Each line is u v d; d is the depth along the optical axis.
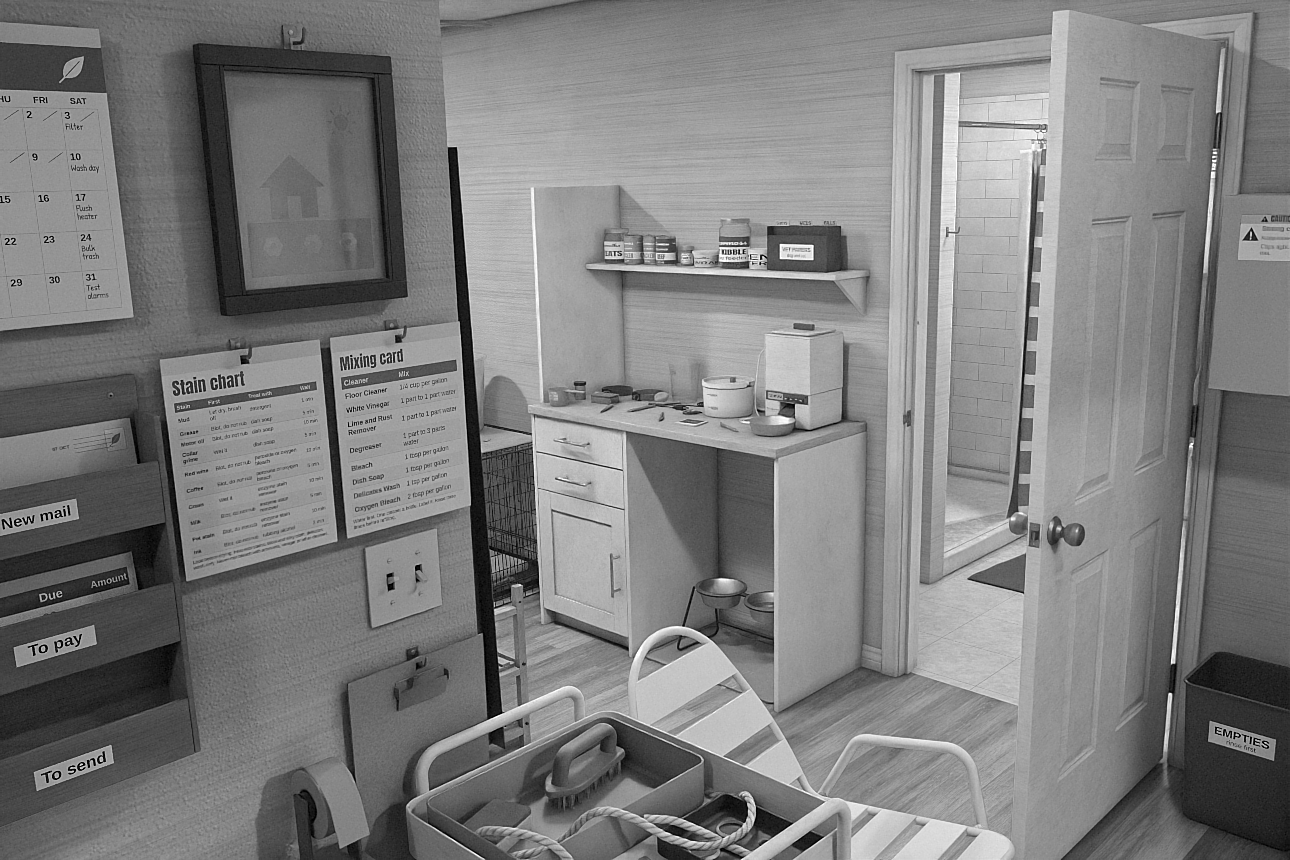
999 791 3.235
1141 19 3.055
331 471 1.460
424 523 1.577
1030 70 5.834
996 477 6.344
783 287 4.053
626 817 1.491
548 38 4.665
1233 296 2.781
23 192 1.140
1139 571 3.008
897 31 3.565
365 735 1.536
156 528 1.270
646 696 2.331
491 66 4.943
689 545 4.368
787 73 3.880
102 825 1.305
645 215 4.460
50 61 1.141
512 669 3.477
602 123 4.535
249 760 1.431
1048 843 2.805
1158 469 3.005
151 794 1.343
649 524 4.186
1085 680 2.836
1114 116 2.508
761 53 3.941
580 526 4.306
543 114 4.766
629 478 4.076
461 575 1.637
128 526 1.218
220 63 1.260
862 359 3.873
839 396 3.875
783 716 3.726
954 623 4.463
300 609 1.454
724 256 4.010
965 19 3.402
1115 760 3.072
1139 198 2.669
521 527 5.293
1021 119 5.905
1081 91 2.371
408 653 1.584
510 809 1.586
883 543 3.946
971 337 6.325
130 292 1.230
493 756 3.512
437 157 1.511
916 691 3.881
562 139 4.713
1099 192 2.503
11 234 1.137
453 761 1.656
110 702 1.284
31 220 1.149
